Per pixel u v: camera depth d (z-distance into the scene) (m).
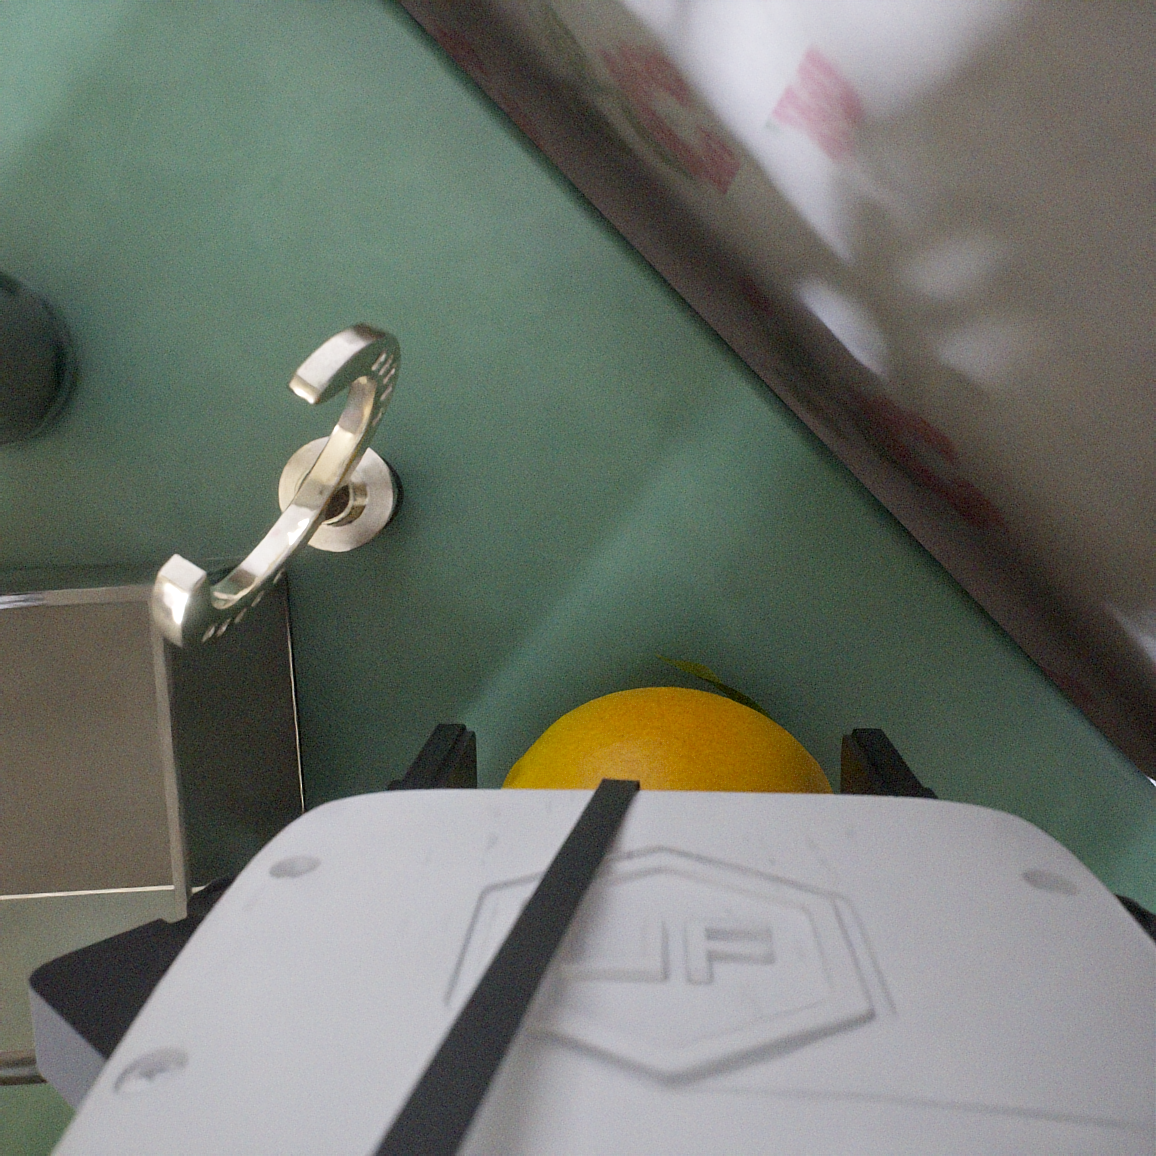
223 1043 0.085
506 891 0.108
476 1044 0.071
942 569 0.243
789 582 0.241
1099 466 0.184
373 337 0.146
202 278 0.233
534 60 0.258
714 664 0.242
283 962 0.097
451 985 0.091
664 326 0.235
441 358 0.235
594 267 0.234
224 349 0.234
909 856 0.116
